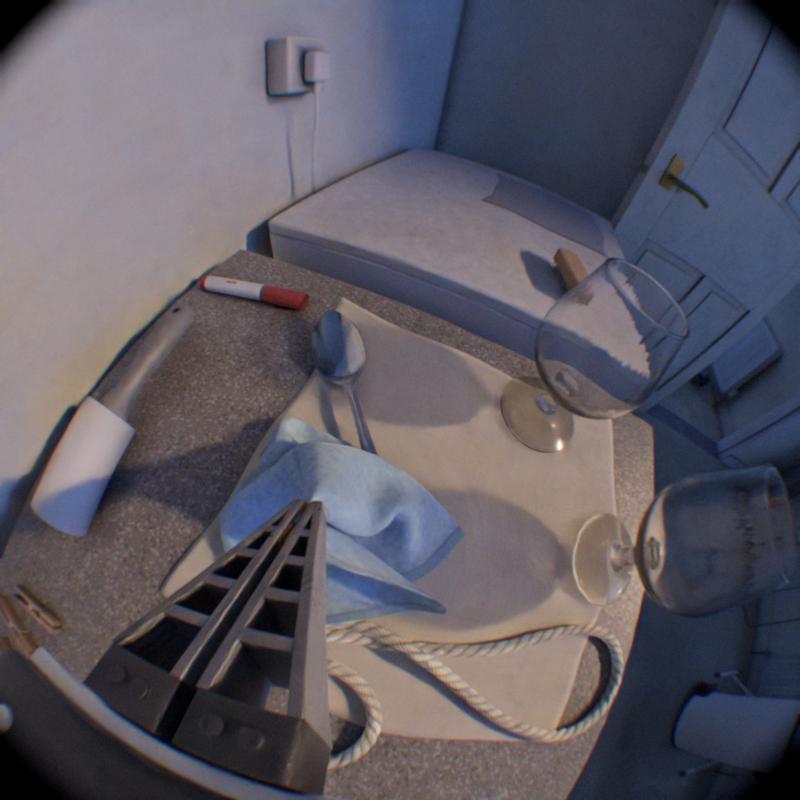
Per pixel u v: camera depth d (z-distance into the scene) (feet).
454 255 1.123
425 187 1.509
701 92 0.684
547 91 1.802
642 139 1.705
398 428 0.740
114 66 0.240
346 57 0.967
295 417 0.676
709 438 4.492
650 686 2.036
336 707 0.389
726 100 0.606
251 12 0.420
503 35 1.450
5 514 0.393
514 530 0.639
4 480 0.400
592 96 1.627
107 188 0.499
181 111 0.553
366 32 0.907
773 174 0.797
